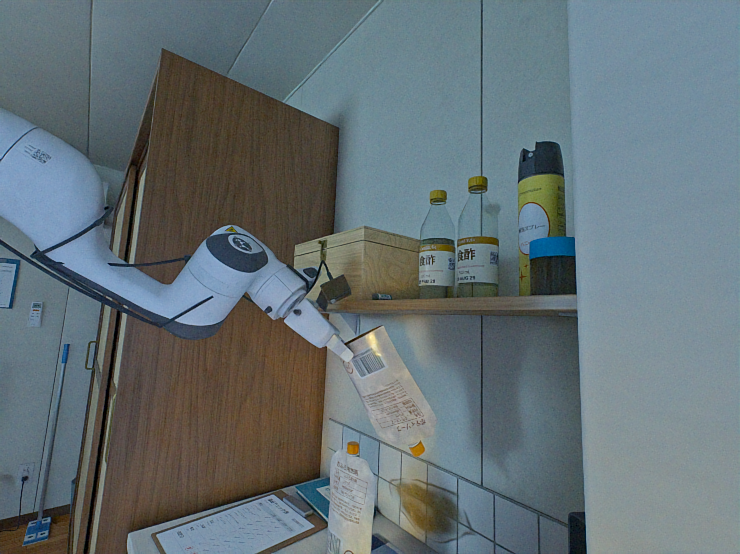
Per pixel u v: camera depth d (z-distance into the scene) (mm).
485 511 658
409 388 580
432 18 942
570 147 622
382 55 1103
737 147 51
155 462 833
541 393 612
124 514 790
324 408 1129
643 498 55
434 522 742
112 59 1459
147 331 843
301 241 1122
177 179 909
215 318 548
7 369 2178
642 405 56
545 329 619
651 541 53
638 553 54
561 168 516
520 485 622
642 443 55
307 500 911
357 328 1032
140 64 1481
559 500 572
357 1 1146
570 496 560
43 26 1305
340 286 611
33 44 1396
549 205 502
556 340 603
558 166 512
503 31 760
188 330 533
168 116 907
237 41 1334
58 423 2304
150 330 847
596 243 64
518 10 737
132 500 801
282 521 813
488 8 799
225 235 535
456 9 877
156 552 701
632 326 58
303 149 1153
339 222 1187
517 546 606
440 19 917
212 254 507
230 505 883
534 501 601
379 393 594
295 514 844
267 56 1404
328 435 1079
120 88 1646
